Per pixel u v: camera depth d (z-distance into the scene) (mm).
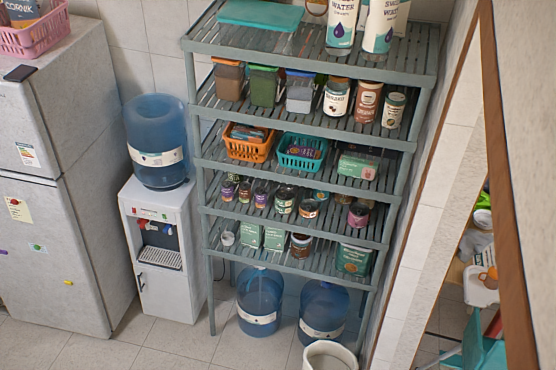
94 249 2467
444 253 1691
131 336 2902
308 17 1838
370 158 2089
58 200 2132
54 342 2871
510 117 719
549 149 541
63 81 1990
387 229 2035
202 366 2778
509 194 629
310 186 1987
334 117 1839
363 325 2484
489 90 865
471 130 1378
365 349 2773
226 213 2213
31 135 1918
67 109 2045
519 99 695
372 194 1933
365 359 2636
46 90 1905
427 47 1887
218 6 1936
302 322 2760
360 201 2234
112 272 2701
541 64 635
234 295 3123
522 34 760
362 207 2150
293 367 2788
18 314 2868
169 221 2383
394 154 2063
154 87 2370
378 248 2113
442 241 1660
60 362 2785
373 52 1624
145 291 2823
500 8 969
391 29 1585
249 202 2261
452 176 1487
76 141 2144
